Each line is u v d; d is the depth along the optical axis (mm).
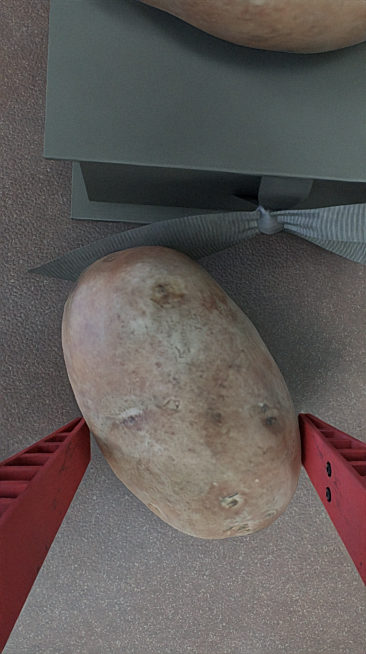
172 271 141
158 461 136
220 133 130
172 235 158
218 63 131
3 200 183
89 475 184
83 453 154
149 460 137
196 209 191
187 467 134
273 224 151
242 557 190
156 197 178
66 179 187
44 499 113
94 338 136
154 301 135
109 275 140
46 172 186
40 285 184
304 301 197
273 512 145
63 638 181
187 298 139
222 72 131
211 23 106
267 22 101
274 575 192
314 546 194
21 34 186
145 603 185
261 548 191
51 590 181
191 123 129
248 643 189
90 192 174
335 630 194
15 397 181
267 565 191
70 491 137
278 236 197
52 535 119
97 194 177
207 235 158
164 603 186
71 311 143
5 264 183
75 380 145
